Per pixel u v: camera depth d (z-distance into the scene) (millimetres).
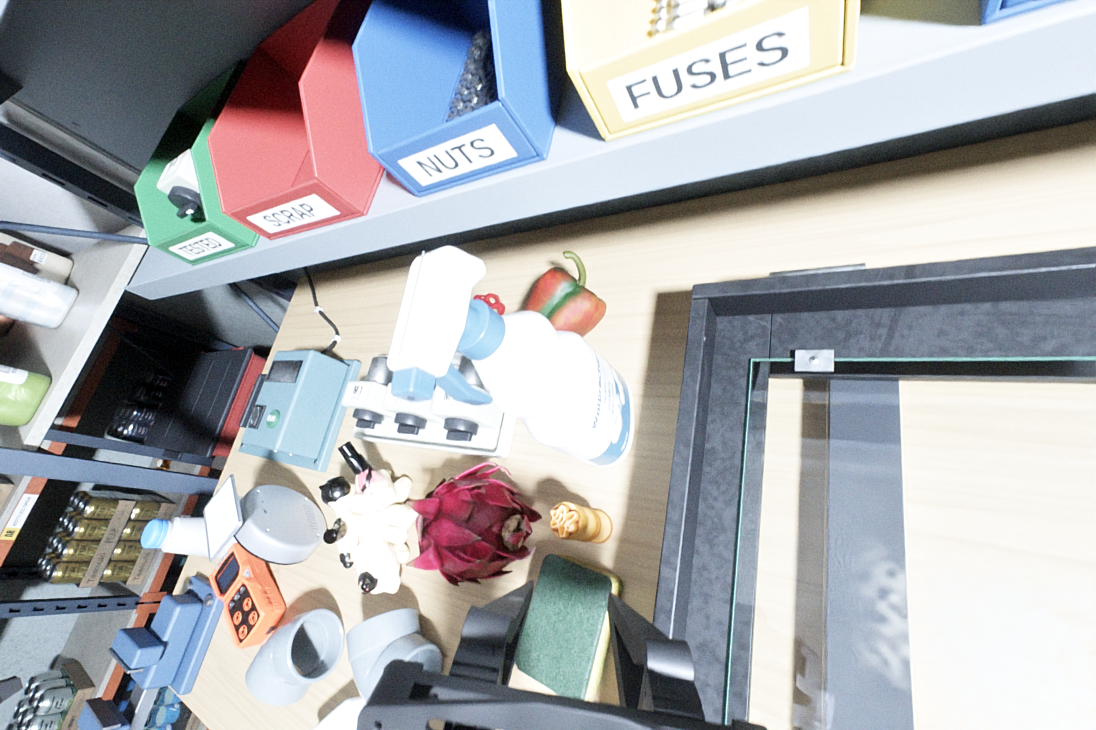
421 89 303
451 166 269
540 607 375
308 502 606
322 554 583
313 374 629
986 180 346
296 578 593
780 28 163
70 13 425
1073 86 155
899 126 180
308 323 822
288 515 560
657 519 383
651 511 388
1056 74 153
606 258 513
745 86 186
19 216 964
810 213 408
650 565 372
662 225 489
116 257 800
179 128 504
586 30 203
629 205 536
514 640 229
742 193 452
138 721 600
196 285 554
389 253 776
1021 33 144
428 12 308
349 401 563
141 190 477
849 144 192
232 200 390
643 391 431
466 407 456
